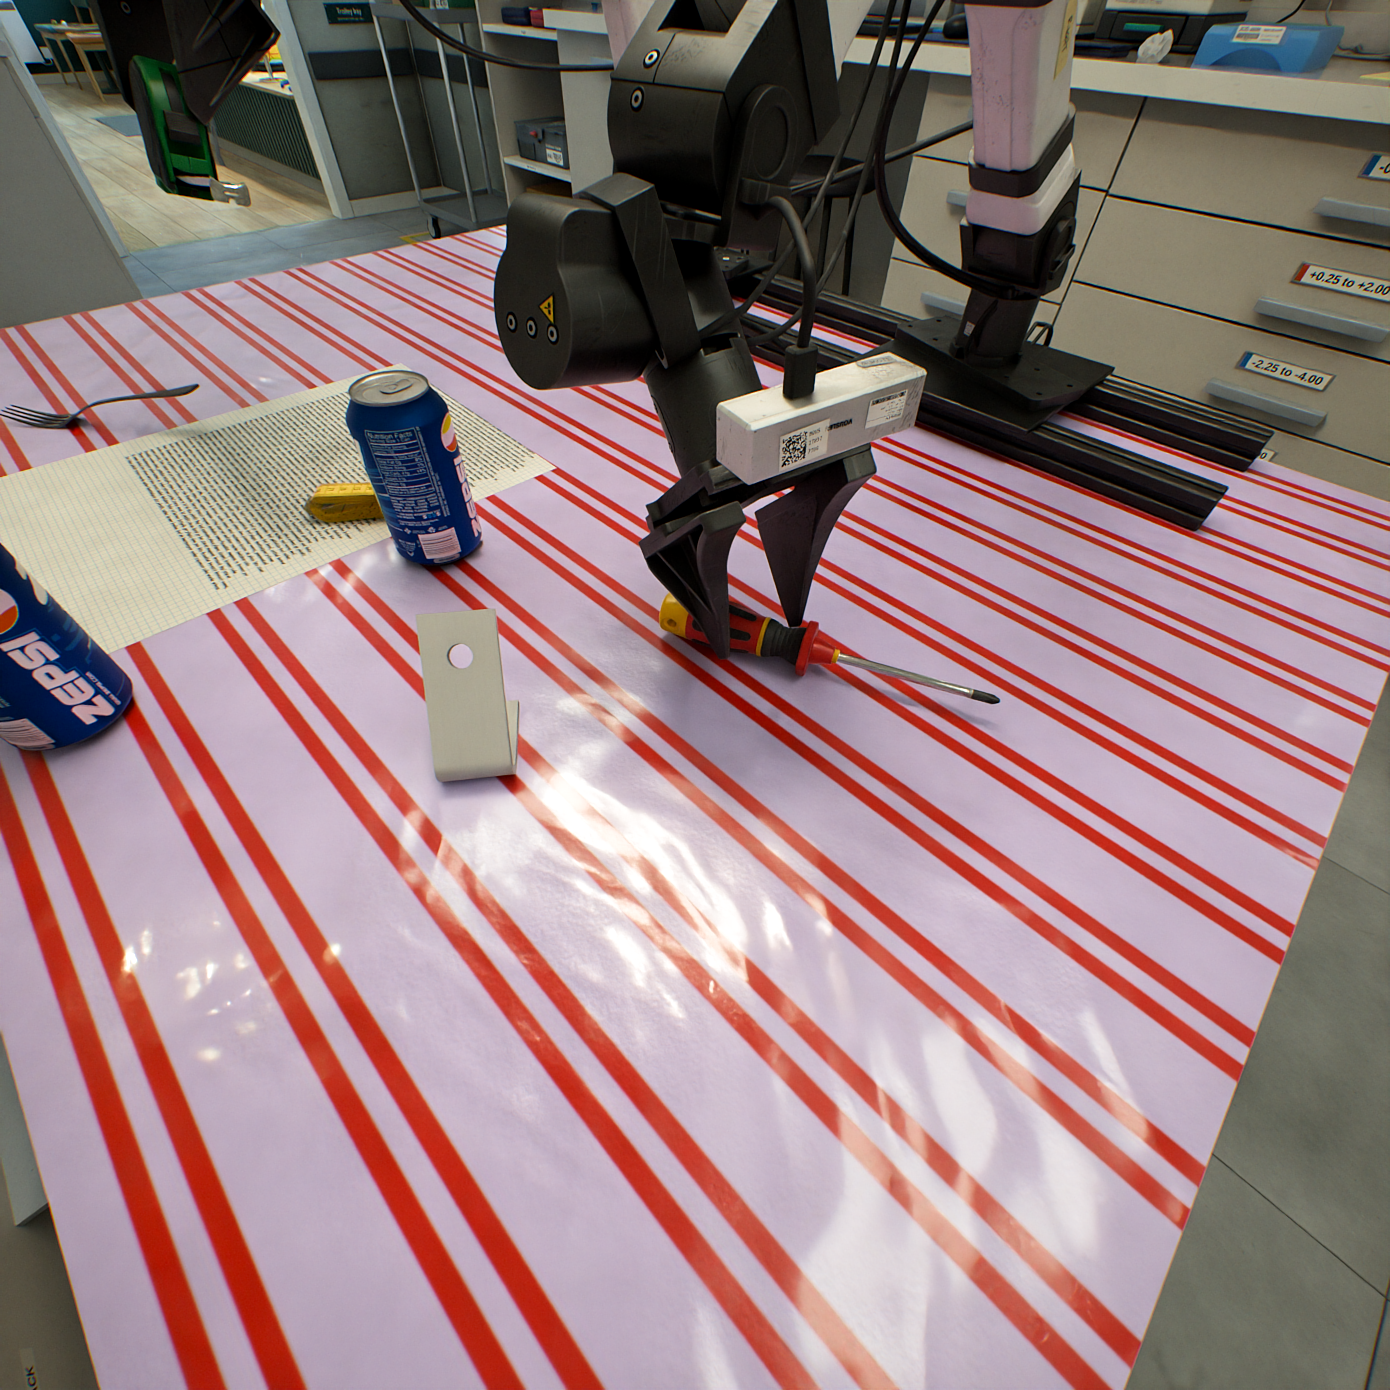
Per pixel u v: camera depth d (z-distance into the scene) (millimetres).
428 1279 219
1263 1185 806
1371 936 1018
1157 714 392
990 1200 236
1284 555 503
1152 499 531
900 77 455
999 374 607
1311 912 1042
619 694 395
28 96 2034
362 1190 234
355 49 3284
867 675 409
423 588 457
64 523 500
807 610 449
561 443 598
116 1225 226
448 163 3725
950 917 306
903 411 273
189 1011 272
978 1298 218
